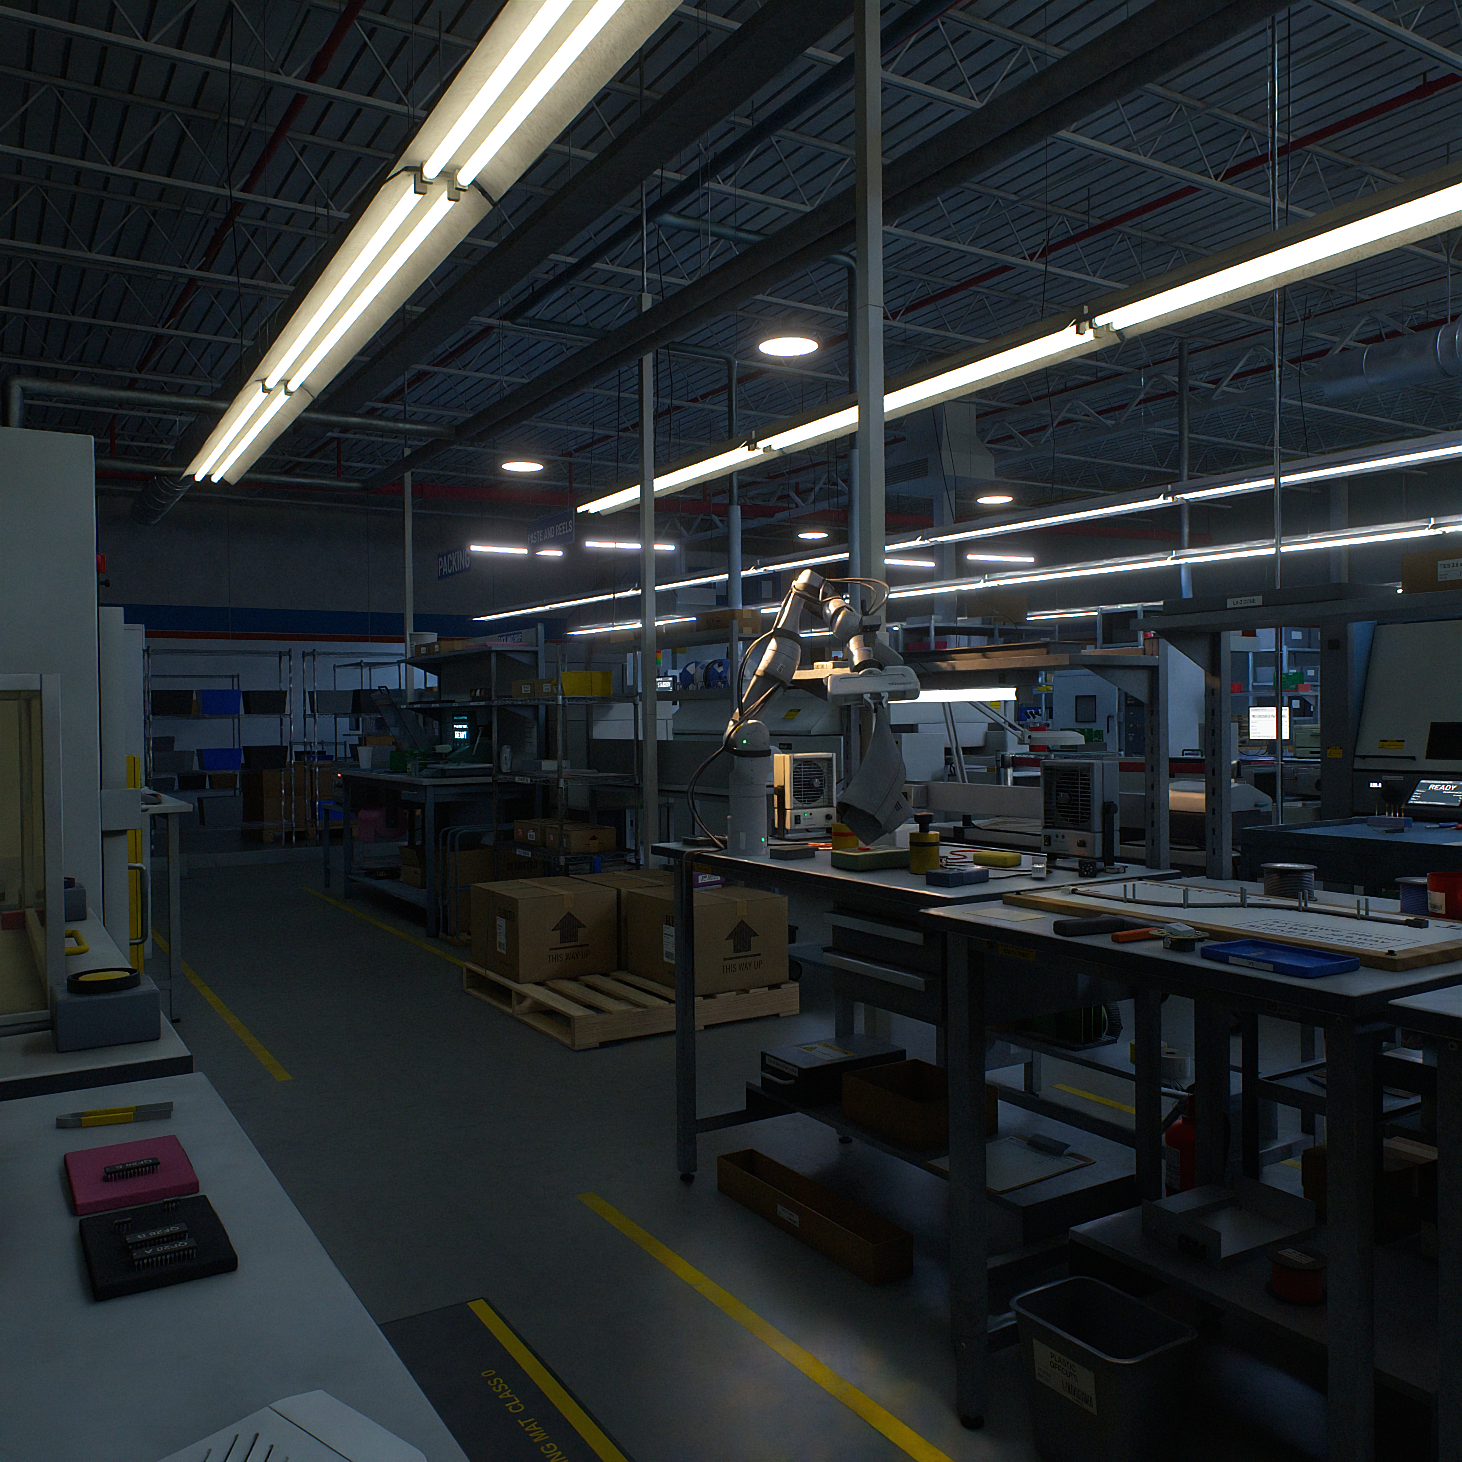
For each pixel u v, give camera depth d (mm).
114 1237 805
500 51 2874
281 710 11451
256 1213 867
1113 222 10065
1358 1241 1553
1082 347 5134
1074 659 2537
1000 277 12387
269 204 9075
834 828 2885
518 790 7353
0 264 11726
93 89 8455
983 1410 2168
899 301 13075
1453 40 8078
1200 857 2963
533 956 5228
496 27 2712
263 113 8867
